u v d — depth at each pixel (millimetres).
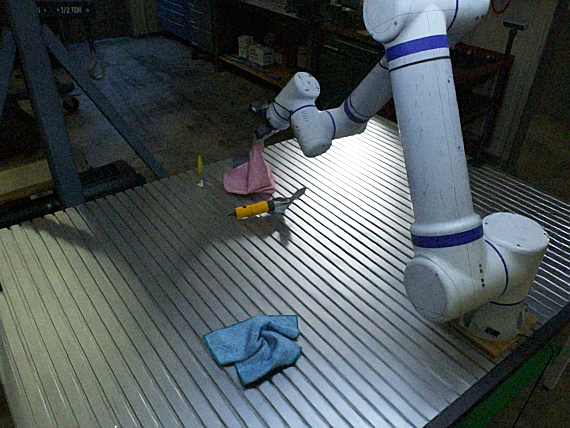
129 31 6868
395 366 1139
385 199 1761
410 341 1204
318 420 1018
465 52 3617
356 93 1399
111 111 1858
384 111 3773
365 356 1162
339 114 1496
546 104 4805
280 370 1132
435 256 1019
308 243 1534
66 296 1307
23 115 3461
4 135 3382
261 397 1062
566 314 1297
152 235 1547
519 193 1827
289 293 1339
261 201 1730
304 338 1216
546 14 3185
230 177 1800
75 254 1458
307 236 1562
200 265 1429
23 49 1552
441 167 985
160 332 1219
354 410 1053
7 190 3034
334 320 1258
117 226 1583
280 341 1125
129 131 1944
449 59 976
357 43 3759
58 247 1503
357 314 1278
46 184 3111
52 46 1619
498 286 1049
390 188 1828
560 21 3217
